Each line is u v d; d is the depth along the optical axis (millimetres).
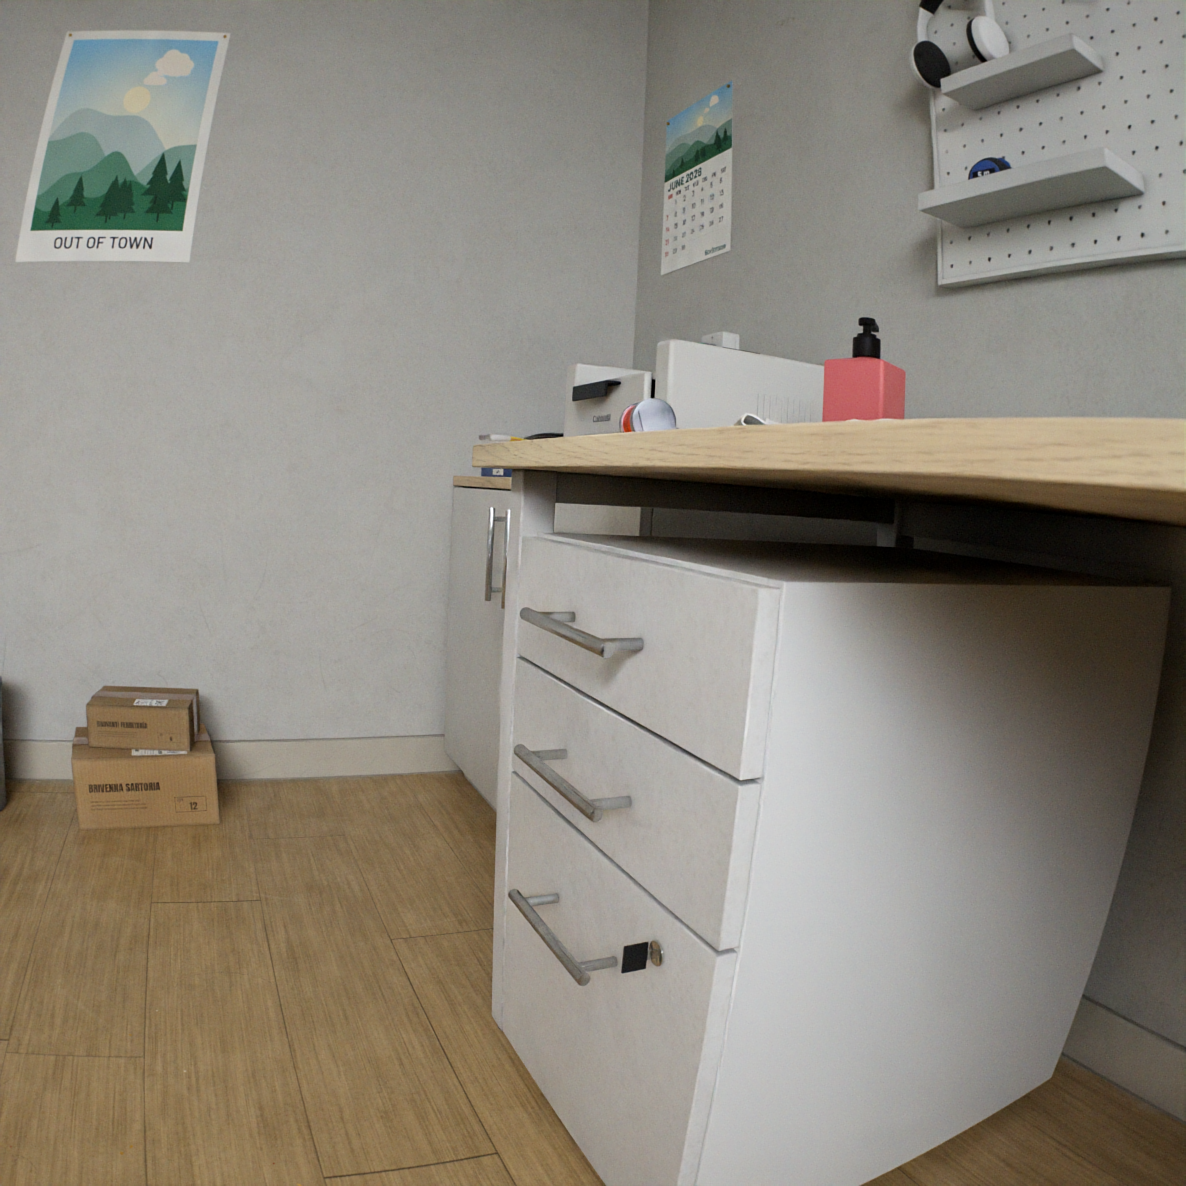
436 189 1856
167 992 980
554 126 1946
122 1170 628
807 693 540
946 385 1180
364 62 1733
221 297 1700
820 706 546
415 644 1984
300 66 1675
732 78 1655
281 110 1678
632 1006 654
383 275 1839
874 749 573
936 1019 665
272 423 1787
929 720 593
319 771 1914
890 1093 659
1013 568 830
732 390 1188
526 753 761
